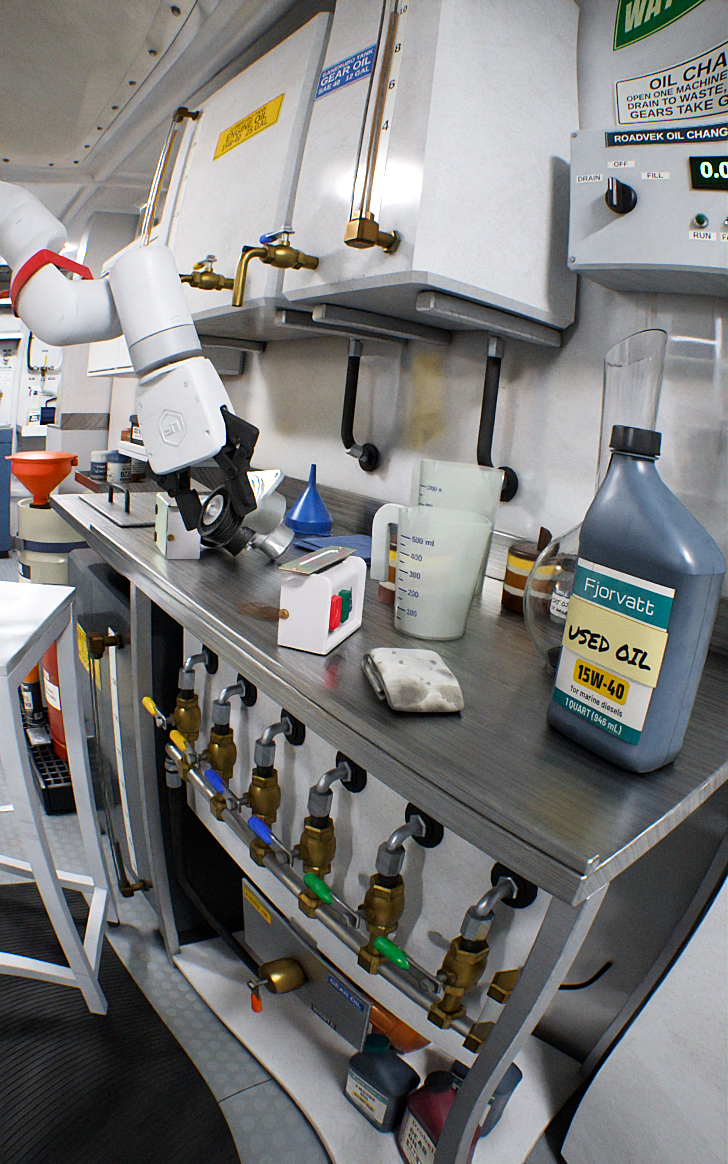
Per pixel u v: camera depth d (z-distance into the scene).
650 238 0.616
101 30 0.910
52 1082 0.710
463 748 0.452
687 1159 0.526
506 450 0.961
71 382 2.408
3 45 0.975
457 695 0.511
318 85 0.772
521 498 0.946
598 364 0.822
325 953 0.704
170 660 0.981
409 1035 0.820
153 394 0.628
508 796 0.392
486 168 0.666
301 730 0.685
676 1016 0.534
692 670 0.415
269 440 1.493
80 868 1.303
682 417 0.734
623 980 0.796
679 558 0.391
